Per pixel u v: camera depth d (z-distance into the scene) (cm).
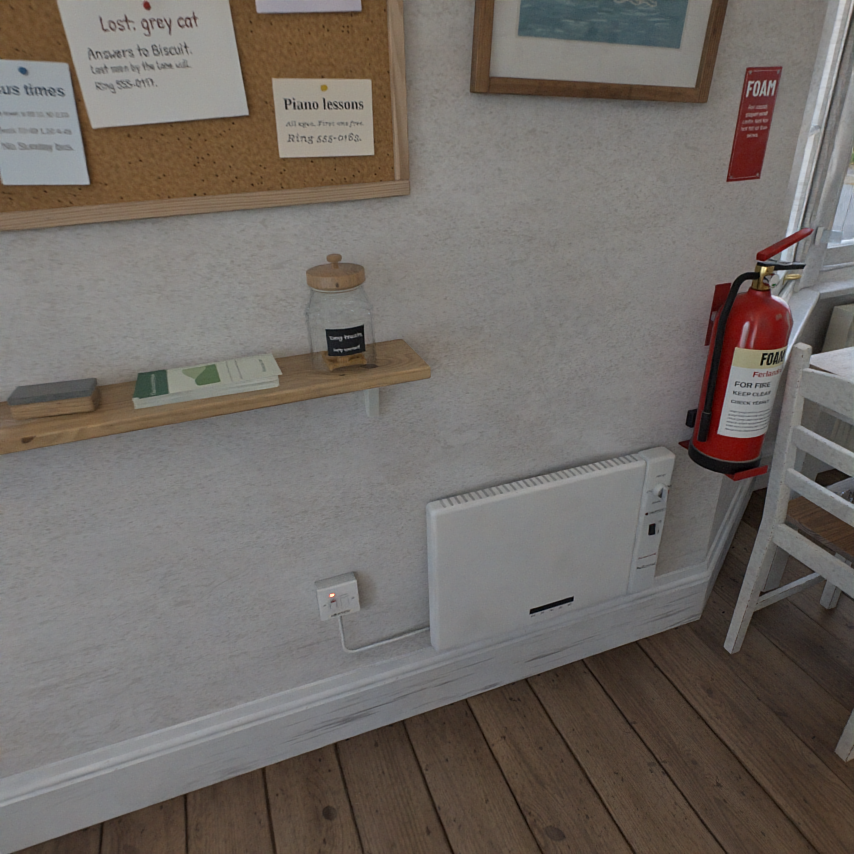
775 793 138.3
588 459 144.3
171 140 88.7
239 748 142.5
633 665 170.0
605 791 140.0
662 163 118.2
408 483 129.8
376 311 111.4
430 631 144.5
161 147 88.7
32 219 86.4
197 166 91.2
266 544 124.3
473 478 135.1
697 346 140.9
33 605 113.0
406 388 120.1
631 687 163.8
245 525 120.9
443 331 117.6
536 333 124.8
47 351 96.0
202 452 111.5
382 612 142.7
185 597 123.2
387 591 140.5
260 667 137.3
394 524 133.1
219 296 101.2
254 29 86.5
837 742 148.3
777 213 132.5
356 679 147.4
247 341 105.8
